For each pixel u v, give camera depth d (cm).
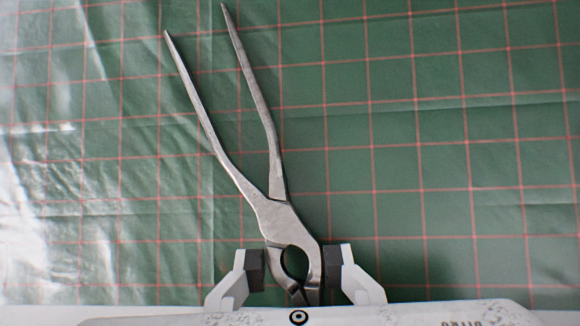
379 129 22.7
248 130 23.8
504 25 22.3
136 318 15.9
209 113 23.4
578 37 21.7
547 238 20.8
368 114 22.9
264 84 24.0
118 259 24.2
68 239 24.8
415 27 23.0
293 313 15.5
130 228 24.3
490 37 22.3
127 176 24.7
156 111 24.8
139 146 24.8
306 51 23.8
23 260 25.1
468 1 22.7
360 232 22.3
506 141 21.6
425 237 21.7
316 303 18.7
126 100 25.2
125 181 24.7
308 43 23.9
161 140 24.6
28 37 26.8
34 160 25.7
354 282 18.1
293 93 23.7
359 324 14.9
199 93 23.5
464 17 22.7
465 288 21.2
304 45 23.9
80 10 26.4
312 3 24.1
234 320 15.4
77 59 26.0
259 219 21.0
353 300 18.8
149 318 15.8
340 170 22.8
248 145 23.7
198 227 23.7
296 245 22.7
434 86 22.5
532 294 20.7
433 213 21.8
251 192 21.4
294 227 20.6
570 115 21.3
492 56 22.2
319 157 23.0
